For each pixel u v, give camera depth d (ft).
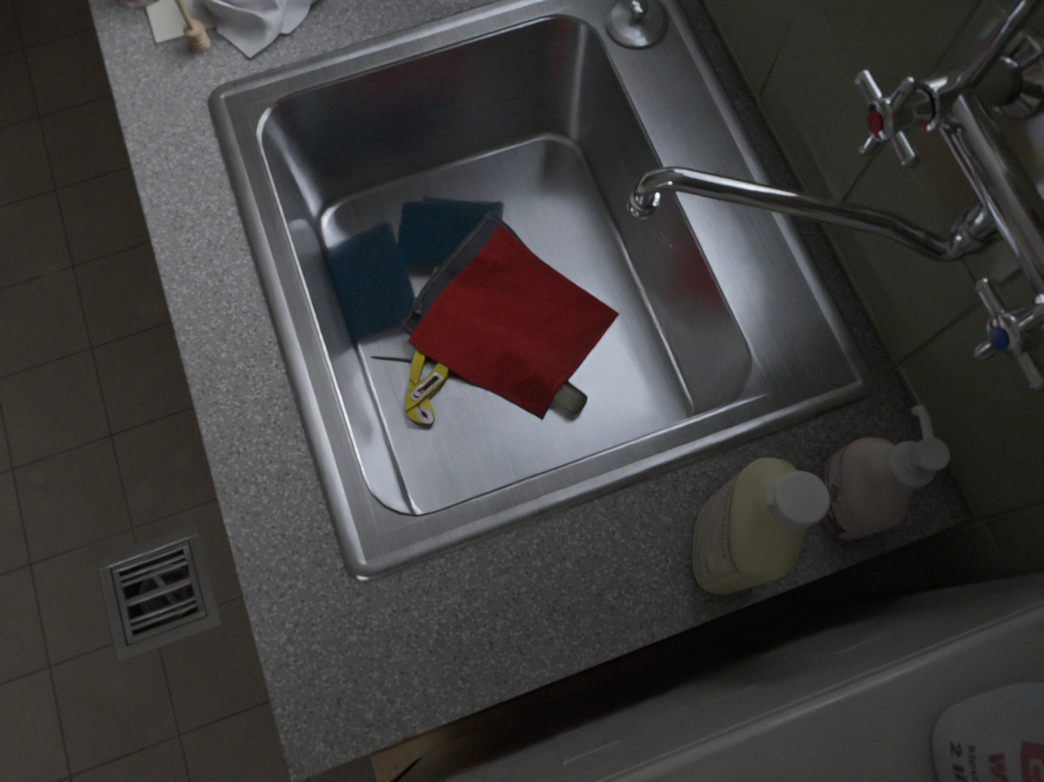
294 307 2.638
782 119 2.727
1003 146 1.625
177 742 5.041
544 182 3.482
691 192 1.803
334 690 2.307
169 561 5.369
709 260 2.679
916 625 1.859
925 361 2.411
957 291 2.167
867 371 2.559
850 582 3.473
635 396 3.204
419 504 3.085
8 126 6.330
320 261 3.195
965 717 1.326
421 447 3.149
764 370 2.567
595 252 3.385
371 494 2.464
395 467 3.117
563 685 4.073
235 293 2.661
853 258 2.597
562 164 3.507
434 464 3.130
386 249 3.300
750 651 2.686
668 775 1.397
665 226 2.908
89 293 5.918
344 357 2.914
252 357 2.597
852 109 2.338
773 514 1.718
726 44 2.924
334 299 3.192
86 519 5.443
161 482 5.513
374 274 3.293
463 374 3.199
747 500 1.880
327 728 2.278
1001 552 2.369
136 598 5.301
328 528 2.439
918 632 1.746
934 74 1.977
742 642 3.149
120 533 5.415
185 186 2.777
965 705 1.371
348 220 3.434
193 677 5.151
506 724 3.645
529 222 3.427
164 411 5.658
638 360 3.247
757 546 1.828
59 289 5.928
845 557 2.406
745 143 2.799
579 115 3.369
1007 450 2.189
